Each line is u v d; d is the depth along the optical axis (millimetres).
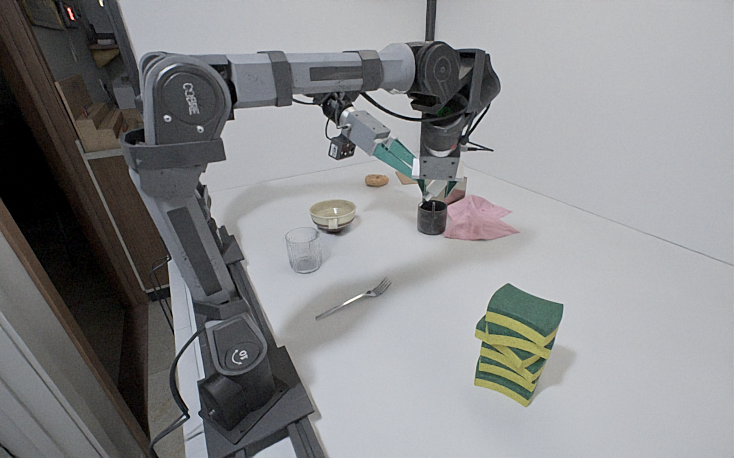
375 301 726
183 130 279
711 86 765
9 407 739
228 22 1097
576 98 1022
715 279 769
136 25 990
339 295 746
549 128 1120
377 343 625
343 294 749
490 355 521
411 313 692
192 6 1036
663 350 598
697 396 521
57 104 1471
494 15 1184
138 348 1712
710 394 523
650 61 847
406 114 1580
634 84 888
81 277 2259
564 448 458
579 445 461
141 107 626
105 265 1827
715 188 805
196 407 524
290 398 491
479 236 940
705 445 458
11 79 1373
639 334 631
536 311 456
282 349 570
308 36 1233
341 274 814
